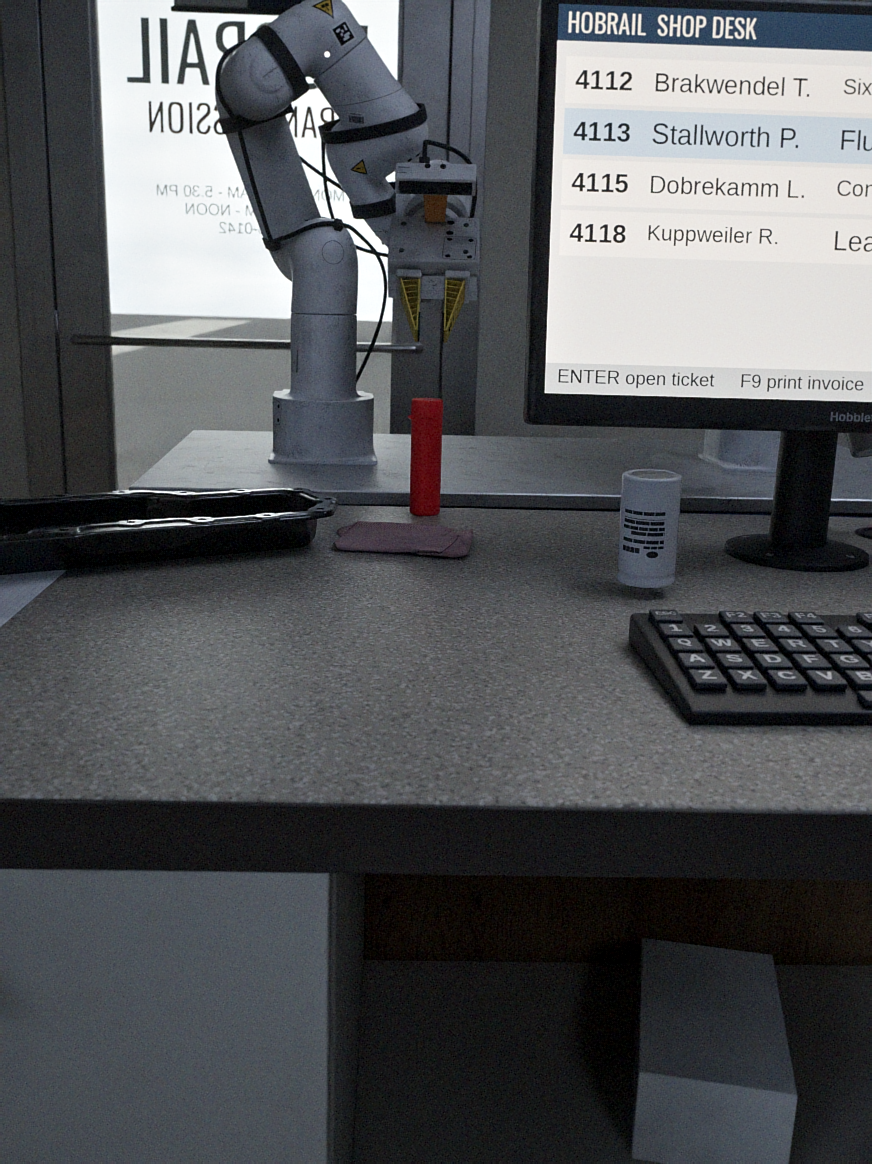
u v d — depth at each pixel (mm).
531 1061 1046
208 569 863
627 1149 942
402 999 1131
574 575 878
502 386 2562
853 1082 1030
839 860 494
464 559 919
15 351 2516
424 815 484
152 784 494
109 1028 522
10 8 2332
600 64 805
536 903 1183
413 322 1186
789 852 493
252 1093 533
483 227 2473
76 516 937
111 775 502
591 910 1187
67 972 514
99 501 945
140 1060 527
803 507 935
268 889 506
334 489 1173
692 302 827
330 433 1324
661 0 802
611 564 916
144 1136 537
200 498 960
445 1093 1001
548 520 1083
